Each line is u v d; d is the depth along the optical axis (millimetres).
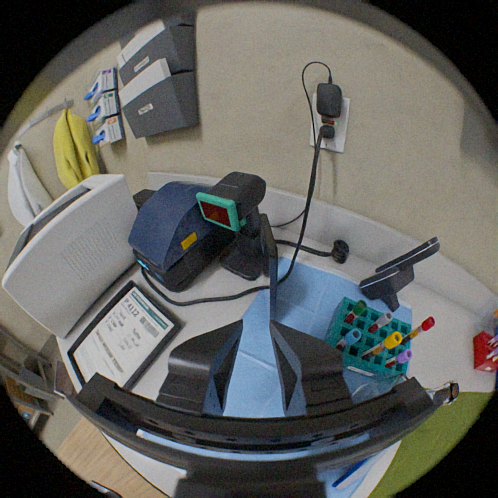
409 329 184
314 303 290
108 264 294
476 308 166
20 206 351
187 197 276
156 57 186
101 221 251
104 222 259
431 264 249
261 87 244
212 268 357
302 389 52
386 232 291
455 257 205
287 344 80
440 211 195
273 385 196
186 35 147
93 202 222
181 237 261
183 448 118
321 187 340
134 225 290
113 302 277
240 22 117
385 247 311
